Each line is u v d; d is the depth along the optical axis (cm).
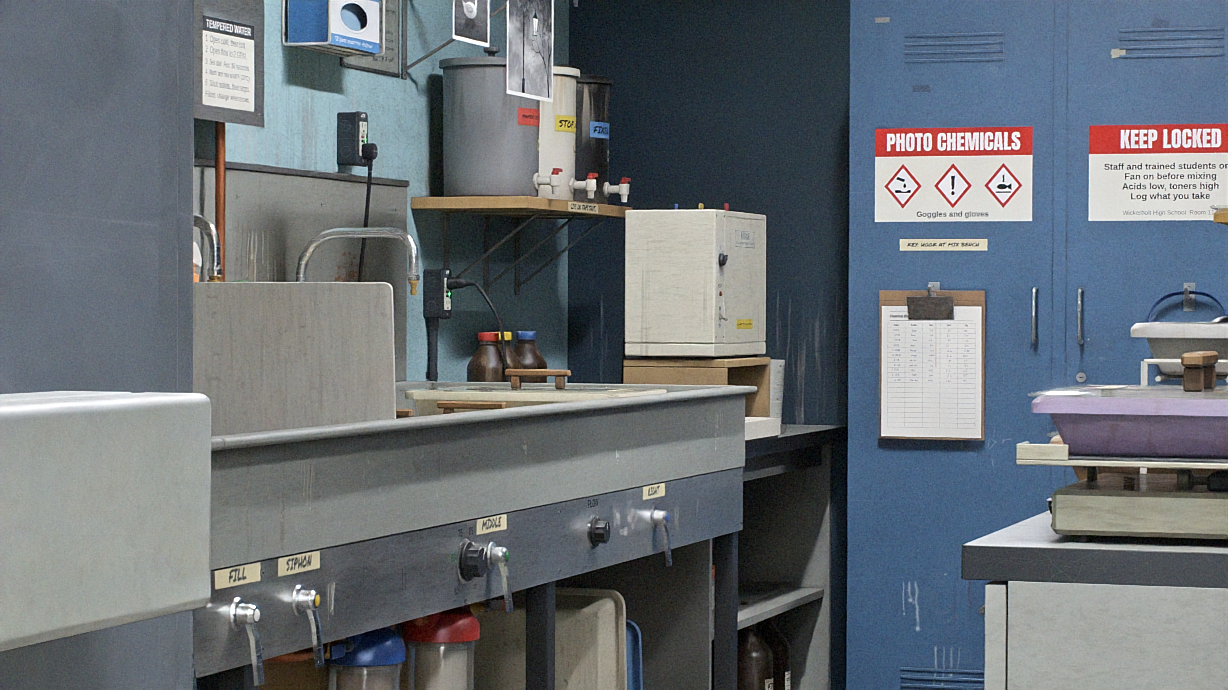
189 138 114.1
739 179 677.7
